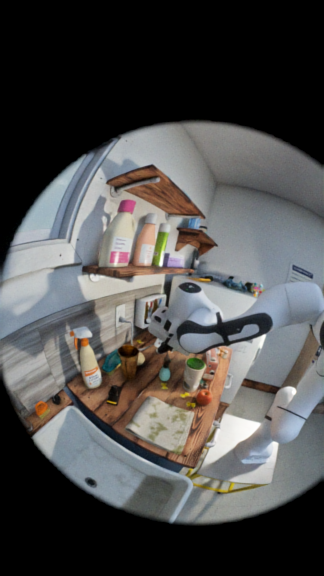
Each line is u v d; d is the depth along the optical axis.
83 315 0.506
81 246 0.371
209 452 0.505
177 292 0.448
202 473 0.387
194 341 0.393
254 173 0.835
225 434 0.617
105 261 0.399
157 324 0.585
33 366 0.254
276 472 0.689
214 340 0.383
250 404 1.684
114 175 0.301
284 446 1.011
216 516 0.273
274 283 1.528
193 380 0.604
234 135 0.303
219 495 0.526
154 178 0.318
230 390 1.237
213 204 1.430
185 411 0.524
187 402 0.572
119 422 0.397
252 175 0.888
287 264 1.410
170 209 0.719
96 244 0.453
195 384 0.619
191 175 0.789
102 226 0.433
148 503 0.215
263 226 1.356
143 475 0.390
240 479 0.346
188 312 0.477
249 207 1.319
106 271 0.395
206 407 0.568
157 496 0.278
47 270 0.274
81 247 0.373
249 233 1.439
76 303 0.461
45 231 0.228
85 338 0.428
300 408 0.313
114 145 0.141
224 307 1.050
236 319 0.352
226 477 0.365
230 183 1.222
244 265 1.577
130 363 0.562
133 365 0.578
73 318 0.453
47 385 0.319
